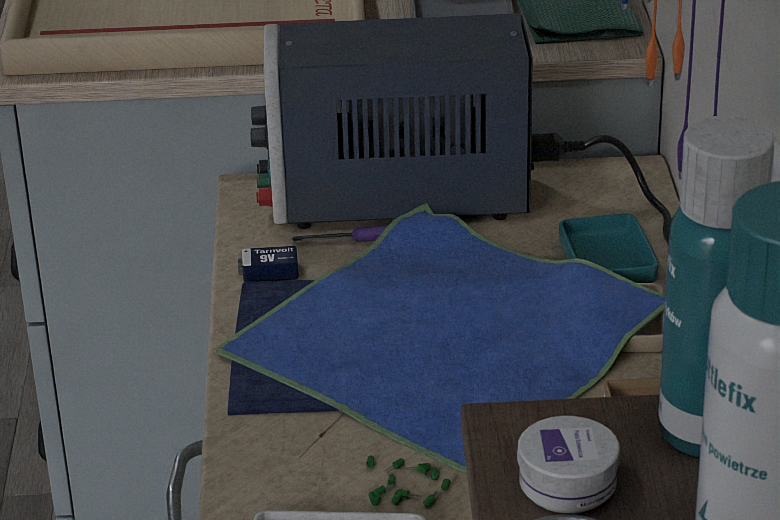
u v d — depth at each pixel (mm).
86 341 1871
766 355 830
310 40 1611
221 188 1719
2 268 3161
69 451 1939
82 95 1728
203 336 1873
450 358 1483
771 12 1310
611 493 1014
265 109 1653
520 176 1634
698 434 1034
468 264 1599
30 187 1779
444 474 1375
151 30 1785
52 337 1867
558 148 1654
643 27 1784
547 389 1445
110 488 1966
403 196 1639
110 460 1947
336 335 1511
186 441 1939
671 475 1034
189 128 1753
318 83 1580
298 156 1615
